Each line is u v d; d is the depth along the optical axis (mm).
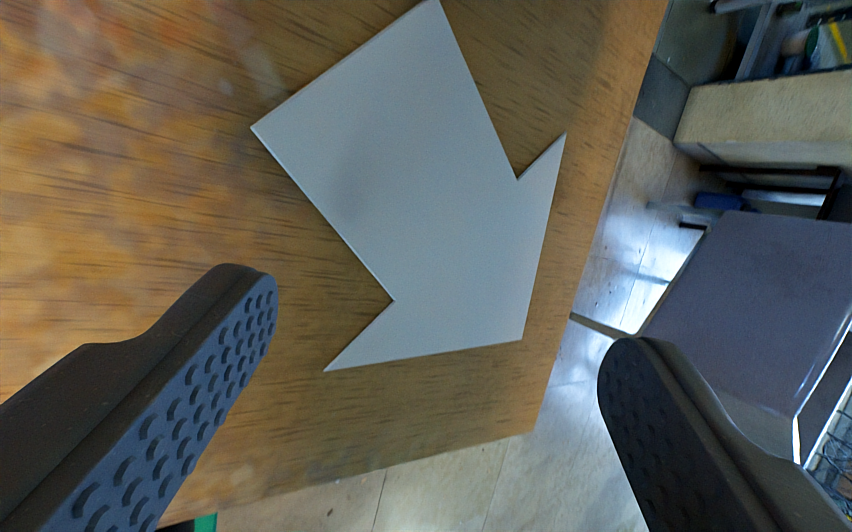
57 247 83
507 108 141
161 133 87
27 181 78
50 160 79
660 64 1484
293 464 130
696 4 1505
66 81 77
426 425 162
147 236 91
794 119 1375
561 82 152
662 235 1870
